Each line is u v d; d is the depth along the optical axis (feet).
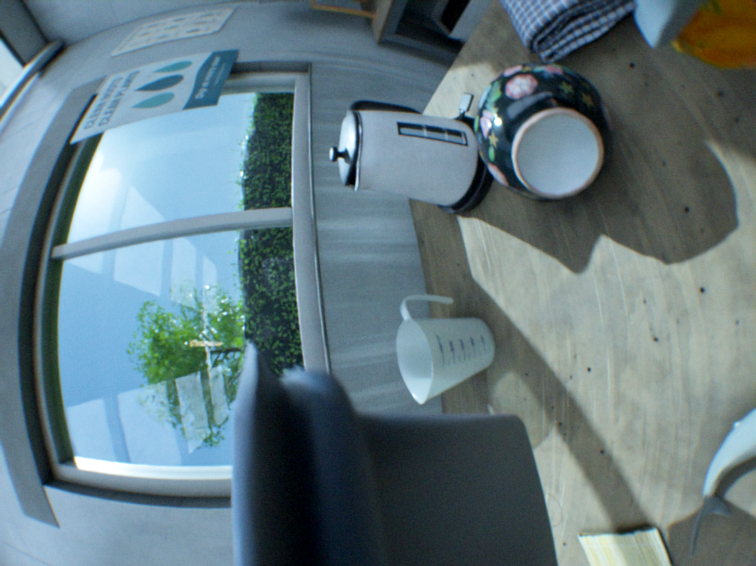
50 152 0.903
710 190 0.184
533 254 0.856
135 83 1.286
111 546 0.679
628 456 0.423
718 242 0.193
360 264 1.712
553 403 0.777
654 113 0.255
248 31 1.841
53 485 0.618
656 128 0.270
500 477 0.221
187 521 1.018
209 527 1.060
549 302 0.803
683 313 0.310
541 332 0.850
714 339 0.218
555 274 0.762
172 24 1.502
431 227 1.625
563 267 0.723
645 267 0.419
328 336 1.567
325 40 2.138
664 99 0.207
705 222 0.219
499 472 0.224
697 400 0.245
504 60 0.678
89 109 1.076
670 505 0.220
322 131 1.824
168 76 1.422
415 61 2.531
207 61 1.581
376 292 1.712
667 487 0.255
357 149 0.854
